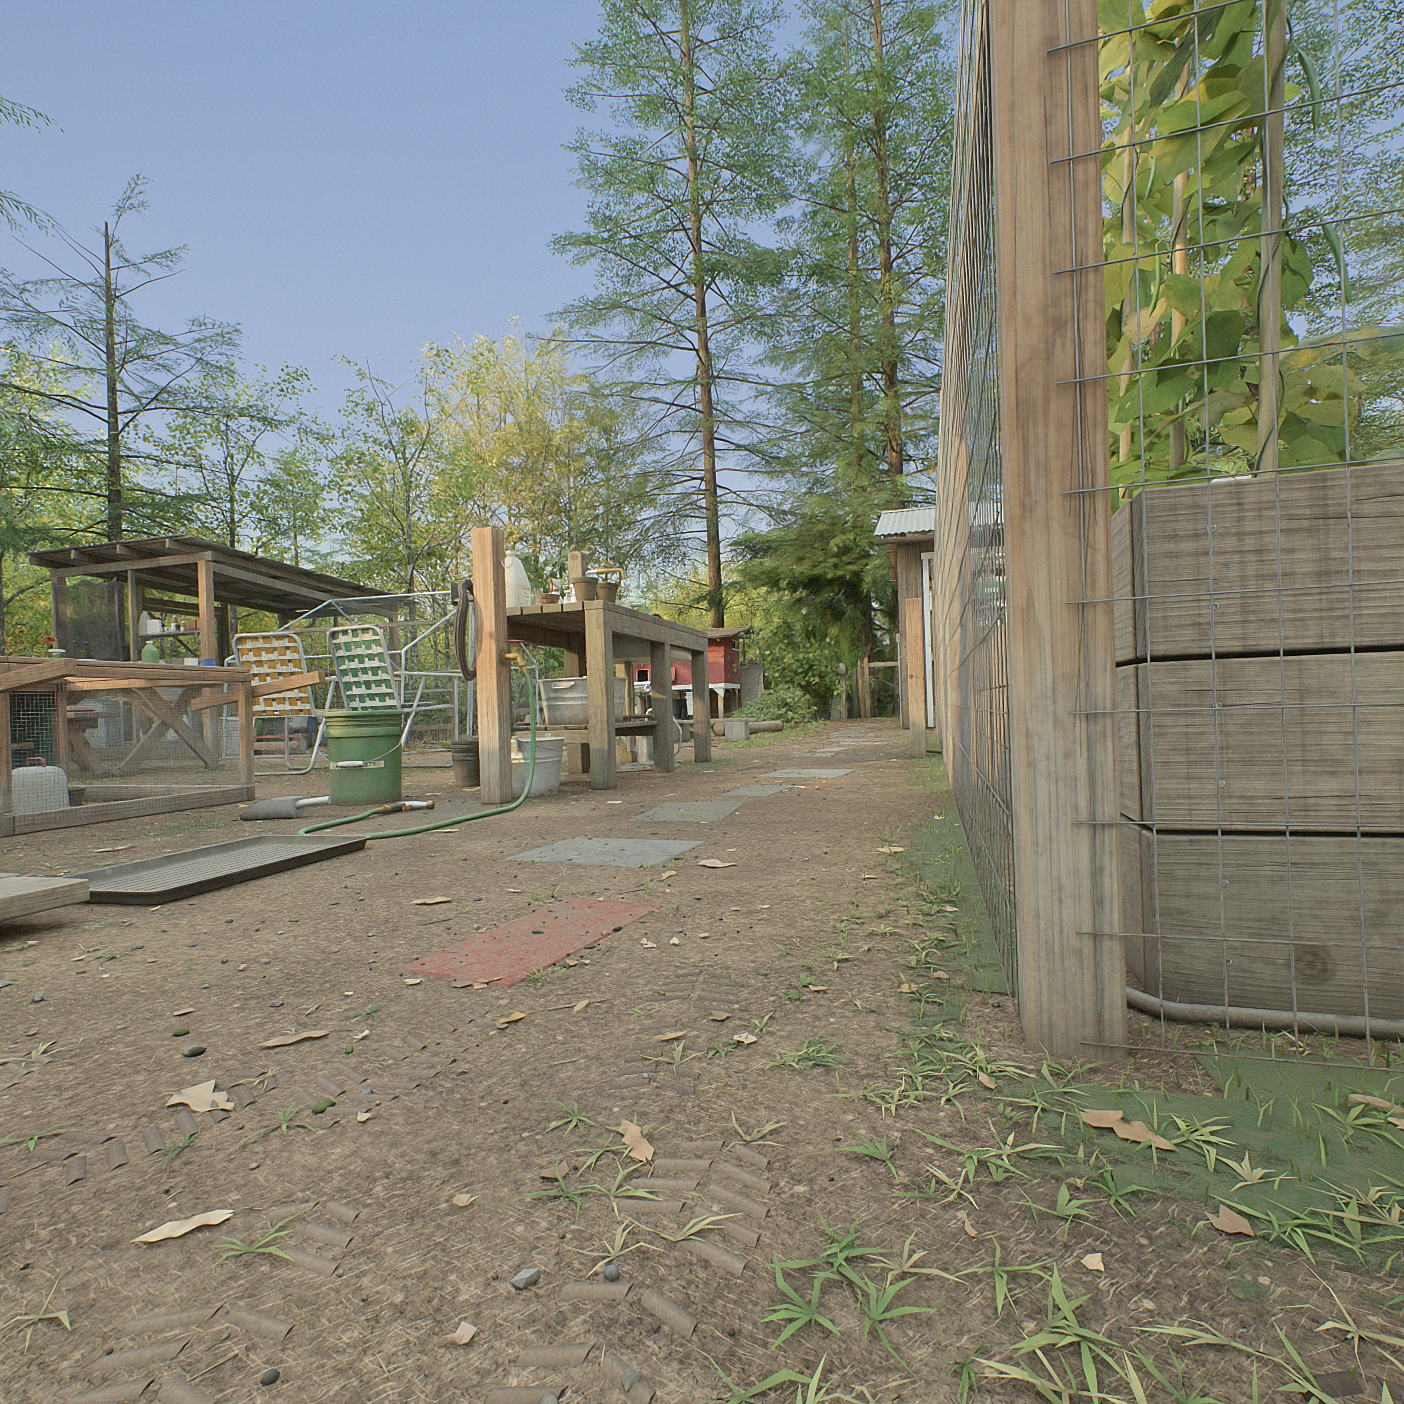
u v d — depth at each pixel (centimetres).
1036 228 69.9
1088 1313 40.9
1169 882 80.1
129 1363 39.8
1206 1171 52.2
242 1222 50.6
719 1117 61.3
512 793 289.8
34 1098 68.8
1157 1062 68.2
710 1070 69.3
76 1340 41.5
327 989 93.7
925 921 113.8
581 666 414.9
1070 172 69.0
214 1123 63.3
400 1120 62.6
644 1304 42.4
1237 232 94.7
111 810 272.0
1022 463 70.5
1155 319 134.3
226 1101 66.9
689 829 208.1
